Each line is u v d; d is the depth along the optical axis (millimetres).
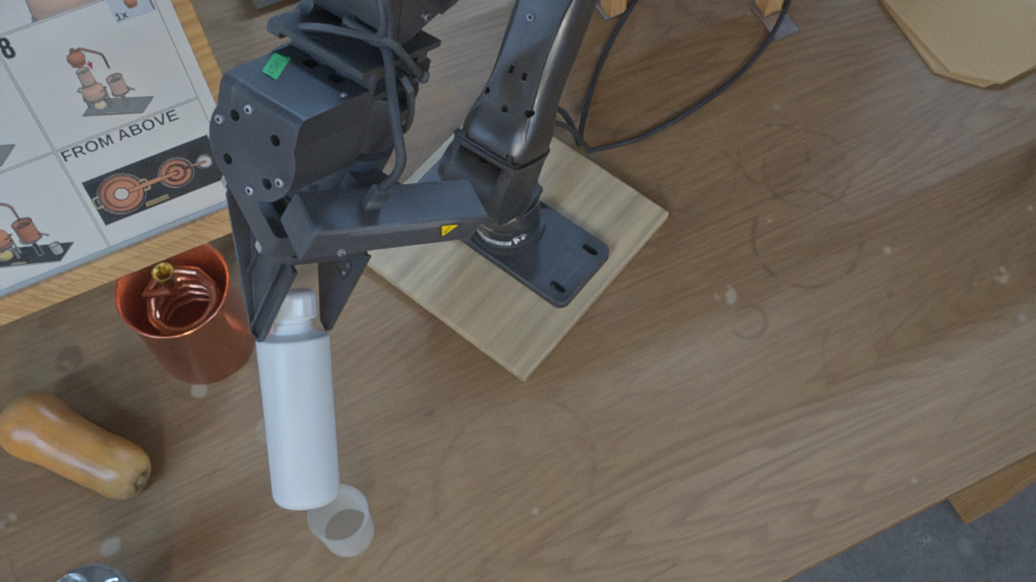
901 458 947
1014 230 1044
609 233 1035
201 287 965
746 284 1023
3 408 981
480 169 902
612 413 970
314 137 590
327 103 591
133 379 991
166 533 929
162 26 724
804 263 1032
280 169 592
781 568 908
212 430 969
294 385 750
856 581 1765
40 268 792
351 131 618
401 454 956
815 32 1152
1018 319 1003
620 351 996
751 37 1150
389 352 999
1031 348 990
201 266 973
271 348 748
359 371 991
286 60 612
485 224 986
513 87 864
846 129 1098
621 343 999
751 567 908
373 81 609
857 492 935
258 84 587
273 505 938
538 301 1005
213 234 817
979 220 1049
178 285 963
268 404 759
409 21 624
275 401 754
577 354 995
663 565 910
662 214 1043
